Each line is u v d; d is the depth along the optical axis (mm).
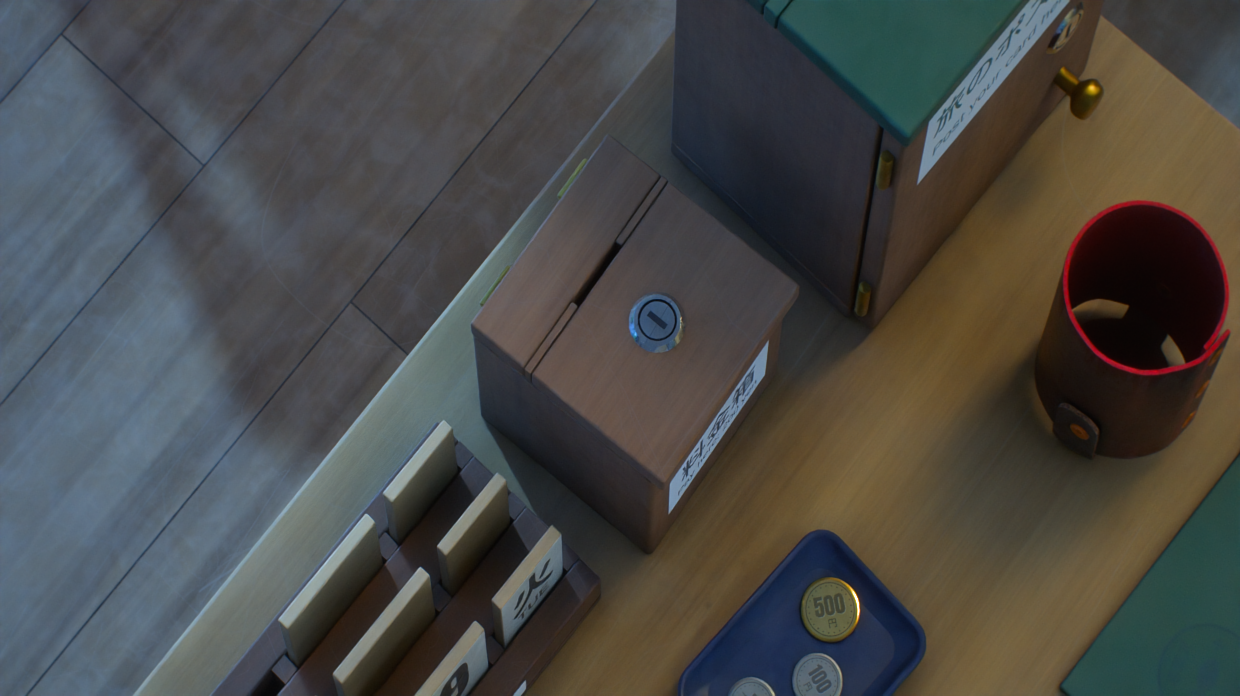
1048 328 1368
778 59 1291
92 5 2380
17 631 2223
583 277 1332
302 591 1318
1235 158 1452
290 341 2292
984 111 1338
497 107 2351
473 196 2328
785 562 1379
